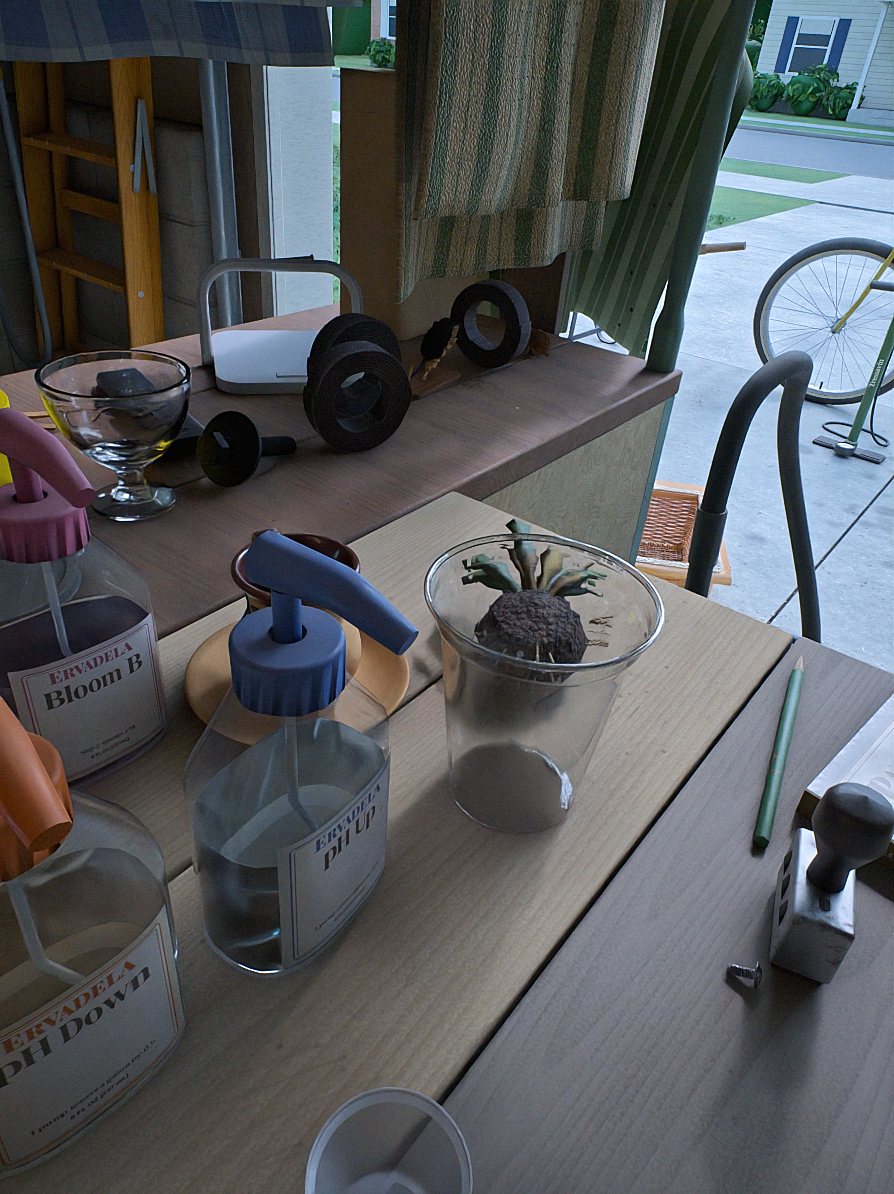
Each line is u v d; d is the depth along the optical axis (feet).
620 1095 0.910
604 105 2.503
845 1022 1.000
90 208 7.475
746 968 1.030
